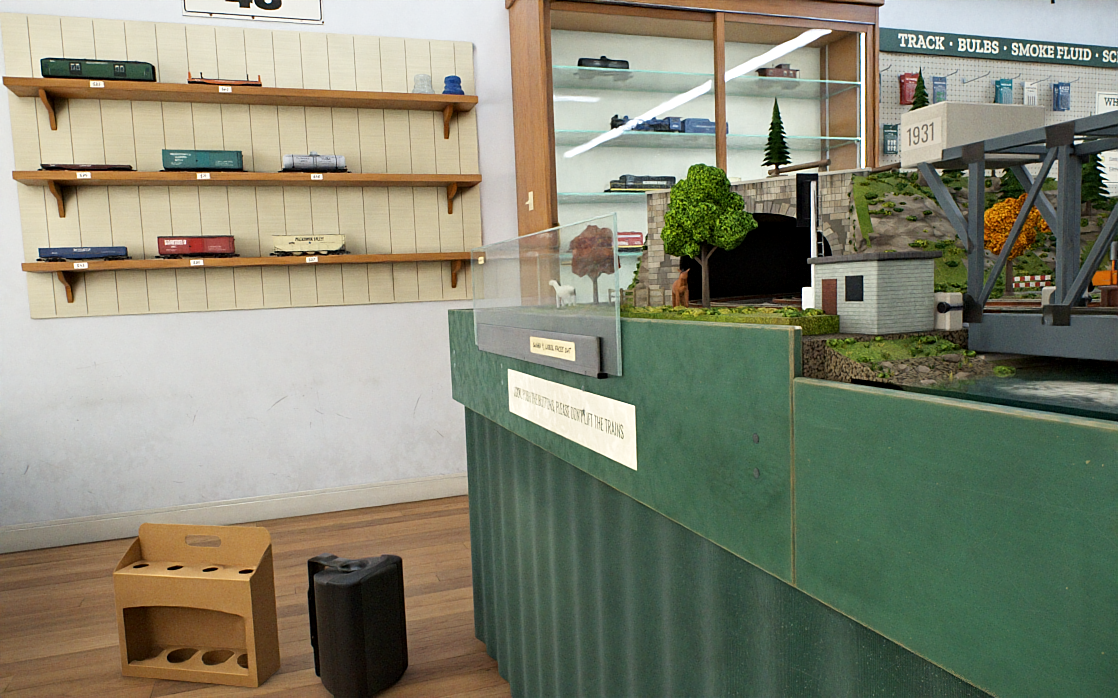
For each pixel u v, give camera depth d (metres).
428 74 3.154
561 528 1.251
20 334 2.772
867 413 0.545
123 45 2.799
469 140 3.228
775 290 2.026
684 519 0.808
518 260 3.347
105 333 2.859
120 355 2.880
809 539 0.616
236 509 3.038
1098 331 0.567
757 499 0.680
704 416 0.756
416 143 3.159
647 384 0.868
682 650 0.881
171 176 2.736
